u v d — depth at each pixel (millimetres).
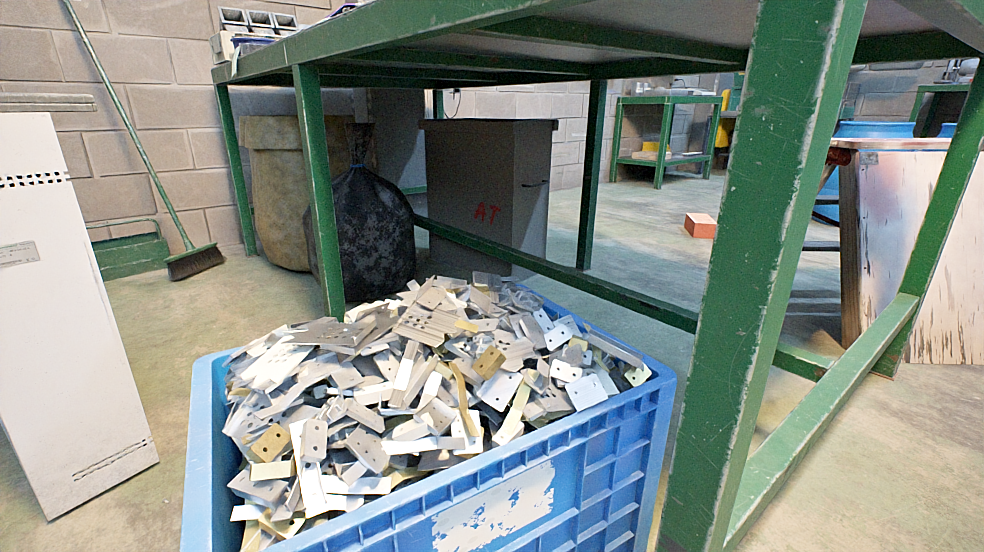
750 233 334
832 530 777
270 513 410
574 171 3994
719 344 372
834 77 291
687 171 5034
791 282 357
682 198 3567
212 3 2069
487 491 490
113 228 2067
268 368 511
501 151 1691
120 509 823
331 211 1194
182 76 2074
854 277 1317
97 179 1985
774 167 313
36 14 1740
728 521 446
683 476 428
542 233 1918
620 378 638
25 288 703
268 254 1974
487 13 507
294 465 418
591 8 762
